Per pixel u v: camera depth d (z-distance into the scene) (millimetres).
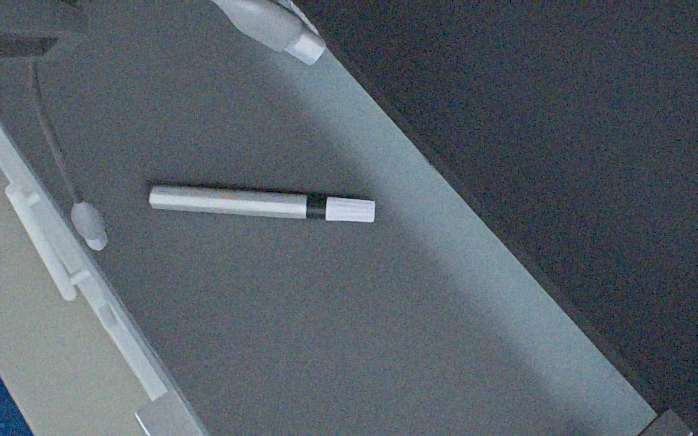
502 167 576
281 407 629
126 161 720
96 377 1243
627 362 571
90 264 702
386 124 731
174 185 710
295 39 392
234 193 686
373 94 681
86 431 1210
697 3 380
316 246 683
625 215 494
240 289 669
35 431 1213
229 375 640
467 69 552
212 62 762
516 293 662
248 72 757
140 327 658
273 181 709
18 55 374
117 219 697
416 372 637
